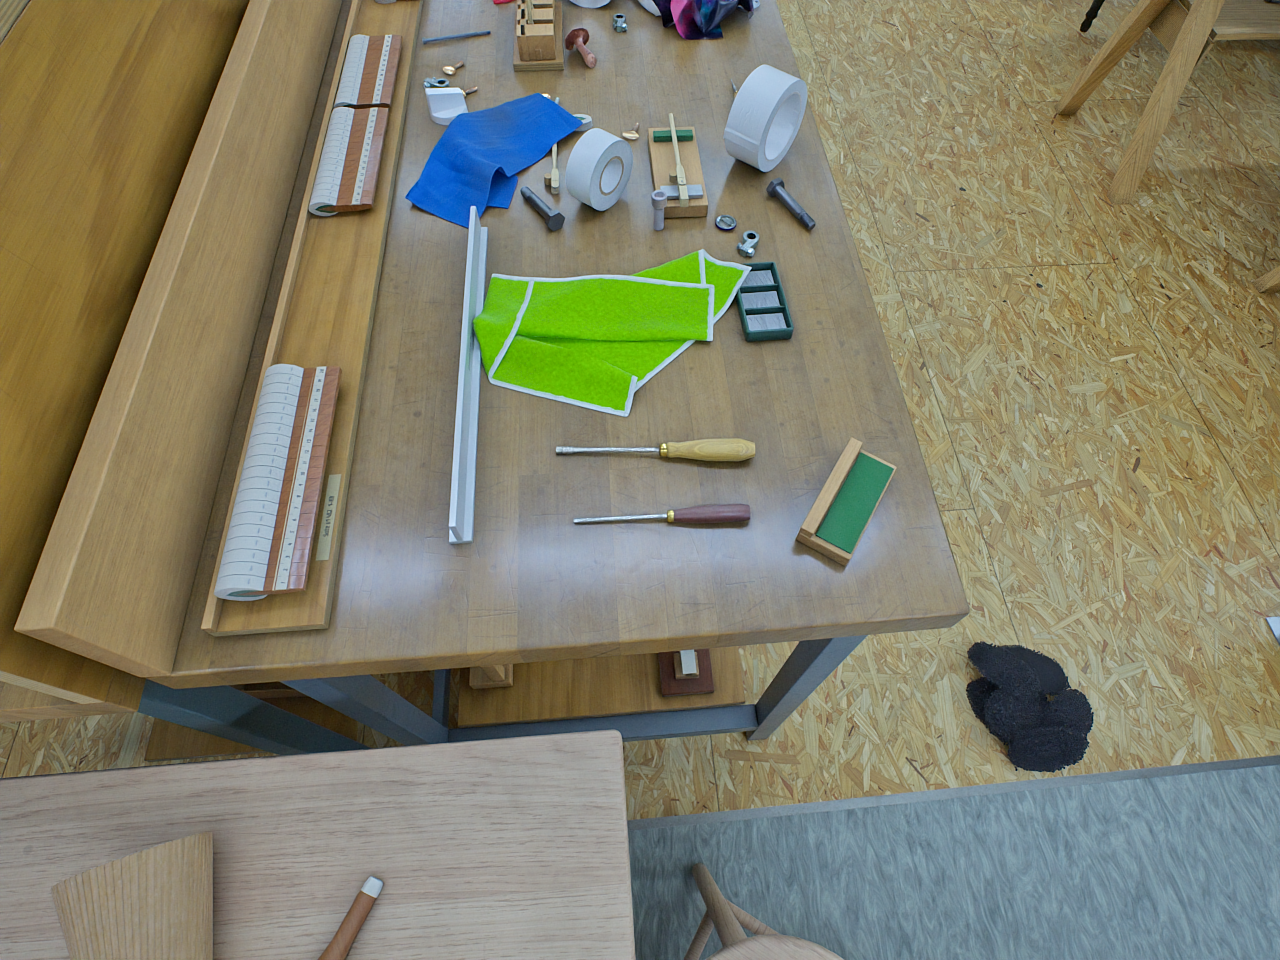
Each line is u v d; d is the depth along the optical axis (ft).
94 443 1.667
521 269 2.553
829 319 2.463
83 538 1.552
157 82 2.126
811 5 8.704
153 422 1.816
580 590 1.959
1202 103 7.861
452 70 3.138
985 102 7.778
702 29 3.304
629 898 1.909
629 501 2.098
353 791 2.024
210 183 2.154
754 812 4.220
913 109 7.683
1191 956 3.895
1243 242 6.751
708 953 3.866
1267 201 7.056
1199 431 5.647
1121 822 4.225
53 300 1.671
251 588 1.812
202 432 2.032
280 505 1.953
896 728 4.475
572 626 1.909
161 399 1.854
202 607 1.913
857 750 4.406
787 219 2.709
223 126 2.263
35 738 4.343
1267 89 8.028
